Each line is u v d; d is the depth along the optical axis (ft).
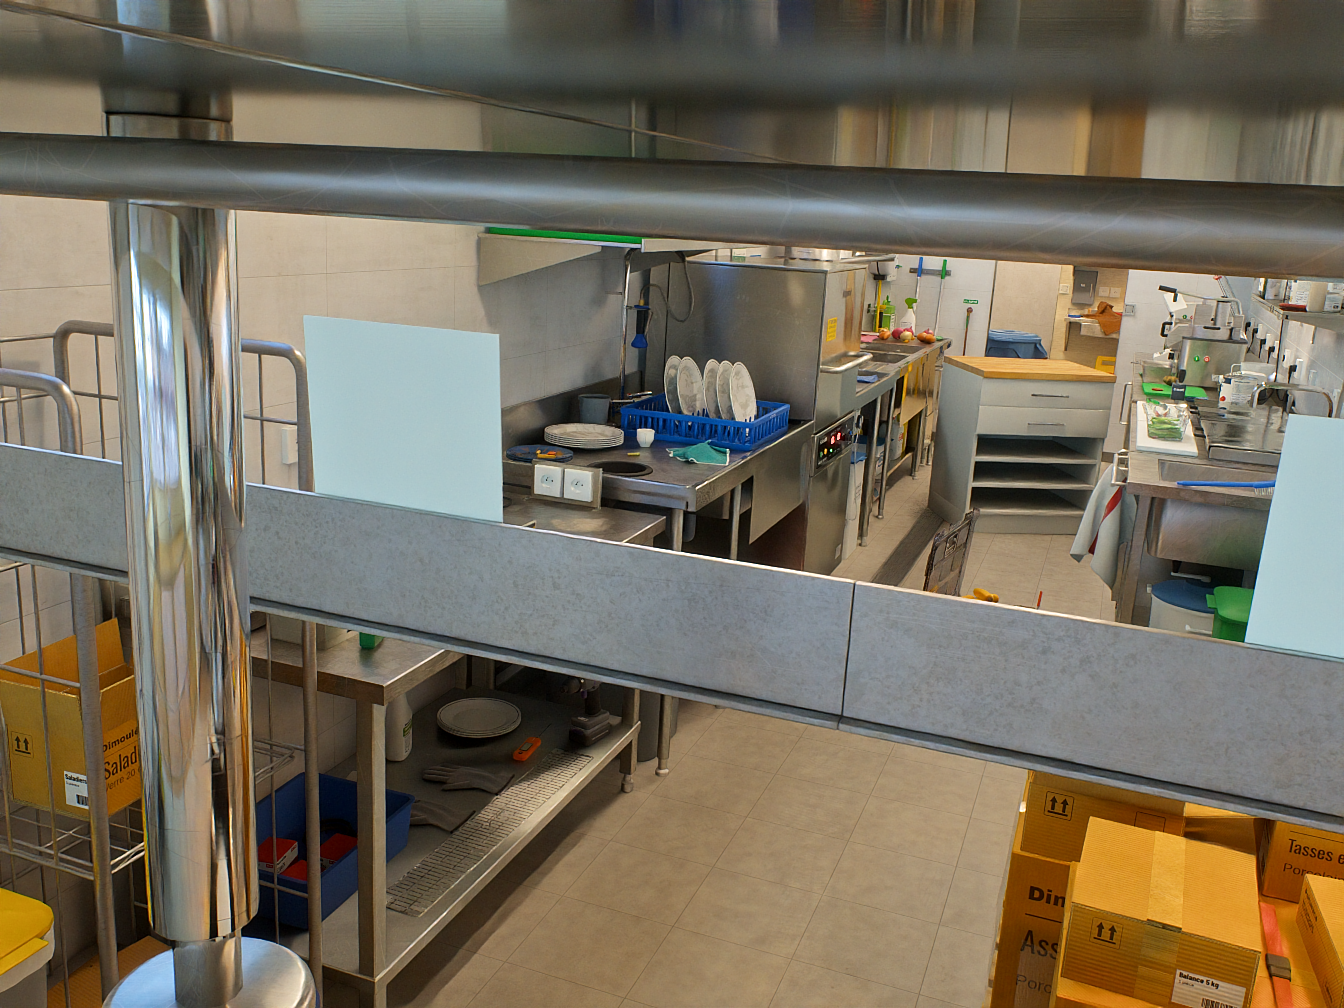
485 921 9.478
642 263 15.099
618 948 9.229
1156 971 5.797
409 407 1.818
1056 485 22.042
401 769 10.357
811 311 14.913
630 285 15.372
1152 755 1.517
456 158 0.738
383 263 10.260
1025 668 1.553
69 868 5.716
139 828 8.093
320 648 7.454
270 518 1.955
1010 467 23.423
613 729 11.374
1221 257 0.586
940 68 0.347
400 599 1.894
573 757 10.758
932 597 1.578
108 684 6.784
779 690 1.687
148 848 1.006
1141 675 1.501
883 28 0.279
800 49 0.323
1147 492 12.920
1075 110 0.449
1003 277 44.851
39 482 2.129
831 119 0.556
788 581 1.647
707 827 11.104
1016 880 7.517
